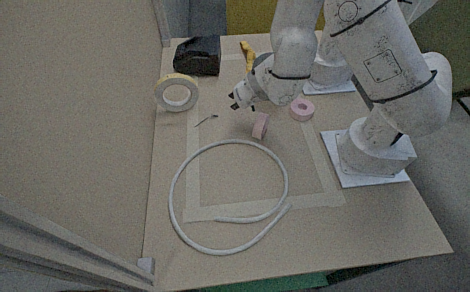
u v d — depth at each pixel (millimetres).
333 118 708
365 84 348
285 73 461
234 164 613
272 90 506
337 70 726
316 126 689
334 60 720
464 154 1719
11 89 209
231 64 850
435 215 1457
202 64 769
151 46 732
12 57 213
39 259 186
